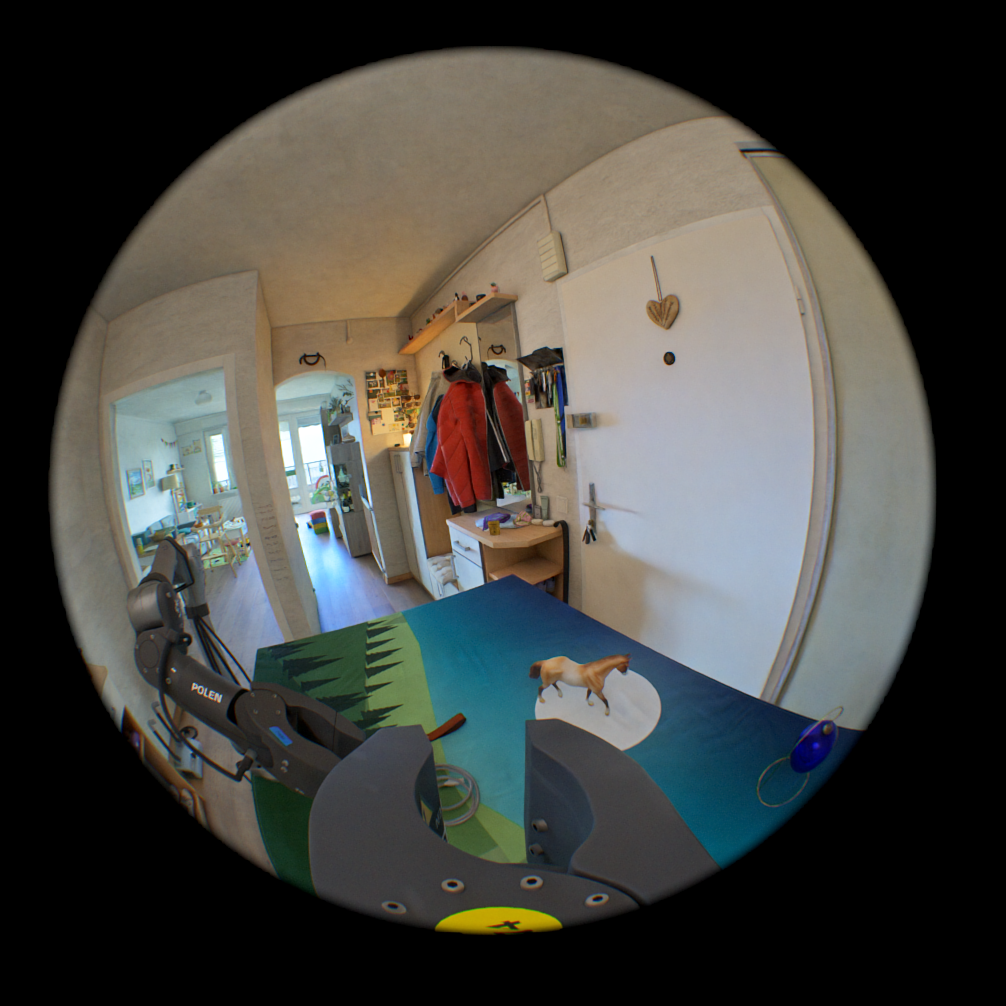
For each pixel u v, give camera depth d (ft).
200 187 1.522
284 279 5.407
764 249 1.888
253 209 2.793
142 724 2.073
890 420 1.217
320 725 0.828
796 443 2.261
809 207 1.043
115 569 3.380
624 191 2.980
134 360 3.453
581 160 3.095
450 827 1.175
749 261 2.098
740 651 2.981
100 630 2.121
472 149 2.856
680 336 3.095
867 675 1.266
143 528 10.832
